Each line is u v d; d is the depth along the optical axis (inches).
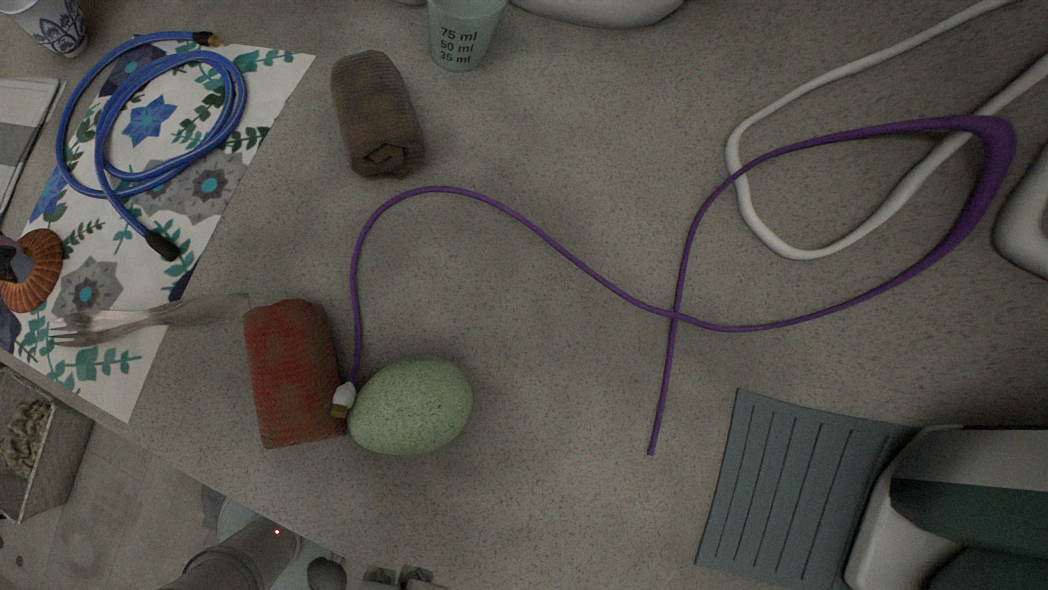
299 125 10.86
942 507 7.20
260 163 11.04
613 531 9.37
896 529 7.66
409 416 8.08
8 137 12.80
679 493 9.04
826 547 8.18
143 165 11.70
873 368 8.15
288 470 10.81
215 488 11.17
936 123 7.86
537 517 9.74
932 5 8.21
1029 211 7.70
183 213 11.39
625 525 9.32
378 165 9.63
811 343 8.36
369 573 4.75
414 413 8.04
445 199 10.16
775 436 8.37
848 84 8.35
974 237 7.96
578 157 9.50
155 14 11.91
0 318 12.66
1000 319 7.88
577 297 9.58
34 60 12.89
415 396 8.00
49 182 12.43
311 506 10.70
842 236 8.28
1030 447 6.80
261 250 11.00
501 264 9.92
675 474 9.07
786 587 8.32
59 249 12.04
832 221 8.32
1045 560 6.87
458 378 8.22
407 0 10.30
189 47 11.57
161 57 11.43
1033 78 7.74
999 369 7.87
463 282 10.09
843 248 8.27
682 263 8.89
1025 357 7.83
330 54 10.72
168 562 49.70
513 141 9.82
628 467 9.33
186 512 49.27
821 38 8.46
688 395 9.01
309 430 8.60
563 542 9.61
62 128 12.19
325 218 10.70
